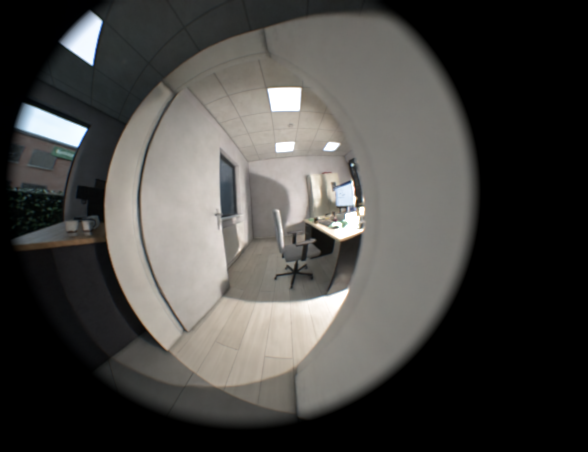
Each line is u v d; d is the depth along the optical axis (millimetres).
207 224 901
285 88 913
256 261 1803
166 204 527
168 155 549
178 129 606
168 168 556
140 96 510
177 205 615
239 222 2293
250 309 551
